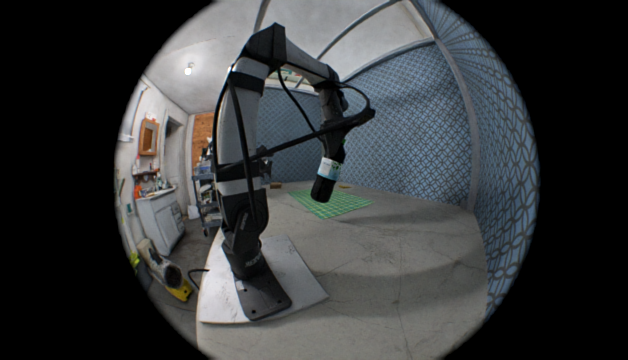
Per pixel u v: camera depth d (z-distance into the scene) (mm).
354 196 656
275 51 98
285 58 117
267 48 90
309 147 1261
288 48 132
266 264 157
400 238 251
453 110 306
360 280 151
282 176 1142
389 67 527
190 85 578
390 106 629
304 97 1132
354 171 1002
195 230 1093
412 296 92
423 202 482
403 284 121
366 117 300
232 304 69
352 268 181
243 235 114
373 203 534
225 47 389
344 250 236
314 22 418
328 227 340
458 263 103
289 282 140
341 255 220
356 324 72
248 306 73
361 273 166
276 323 68
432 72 310
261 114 930
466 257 102
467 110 223
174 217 692
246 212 120
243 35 354
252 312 67
